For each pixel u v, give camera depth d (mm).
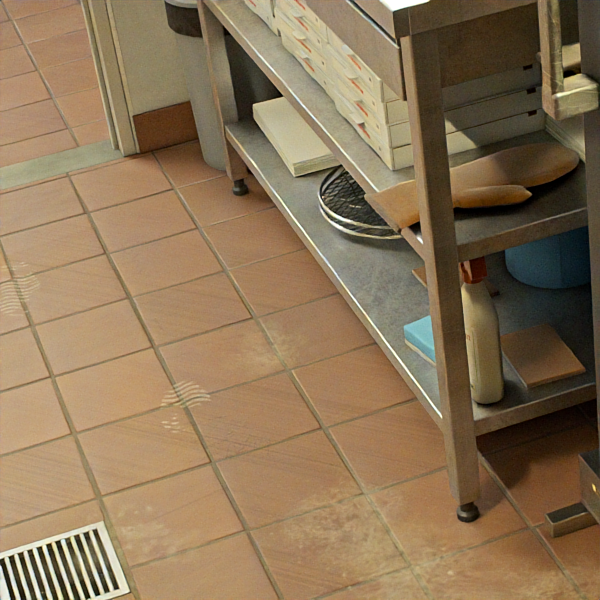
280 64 3066
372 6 2253
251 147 3514
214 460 2909
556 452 2797
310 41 2935
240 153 3541
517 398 2635
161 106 3935
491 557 2598
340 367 3097
